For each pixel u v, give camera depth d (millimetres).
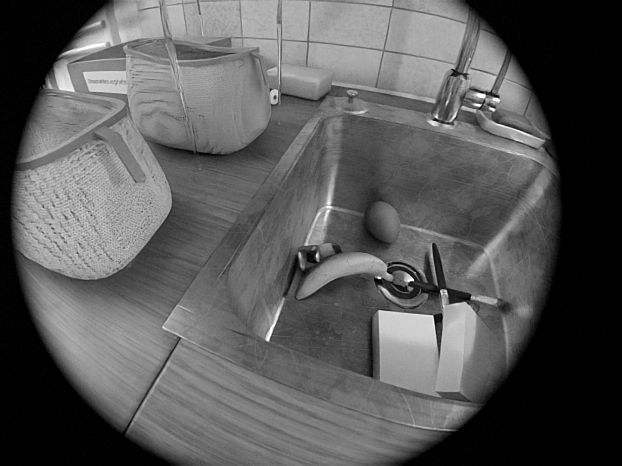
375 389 120
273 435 106
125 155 122
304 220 394
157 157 283
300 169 303
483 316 332
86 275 150
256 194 234
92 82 398
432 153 366
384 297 359
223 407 115
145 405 112
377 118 370
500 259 383
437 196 406
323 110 386
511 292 329
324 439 105
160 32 538
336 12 405
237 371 128
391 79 450
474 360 246
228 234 197
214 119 235
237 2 444
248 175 258
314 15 420
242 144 268
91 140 115
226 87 222
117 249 146
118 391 115
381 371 258
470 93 320
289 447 102
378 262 348
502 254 381
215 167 268
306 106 401
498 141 338
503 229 383
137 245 163
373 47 424
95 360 125
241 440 104
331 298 359
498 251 393
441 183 389
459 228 427
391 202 447
